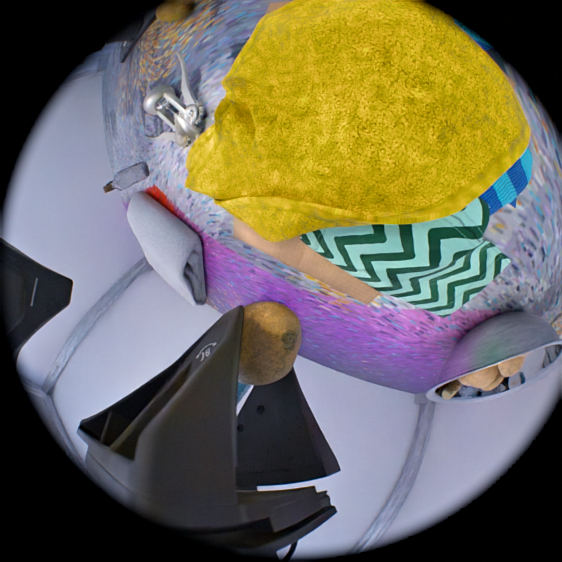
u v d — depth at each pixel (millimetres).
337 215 104
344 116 75
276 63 70
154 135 167
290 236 148
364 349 299
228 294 395
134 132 173
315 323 305
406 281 148
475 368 88
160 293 543
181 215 271
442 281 138
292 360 70
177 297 548
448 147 57
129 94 108
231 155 137
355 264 162
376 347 277
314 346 382
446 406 272
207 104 117
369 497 135
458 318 155
